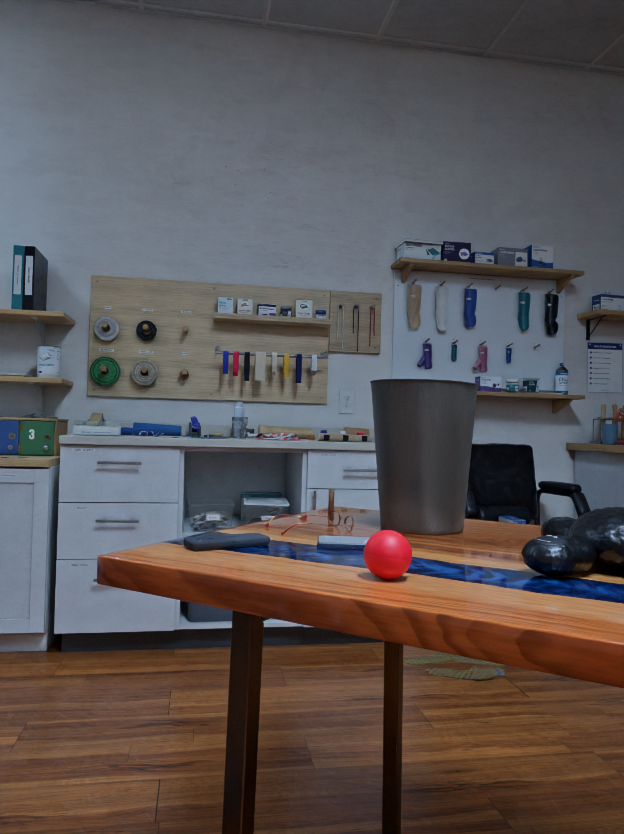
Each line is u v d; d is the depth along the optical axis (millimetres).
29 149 3134
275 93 3344
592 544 931
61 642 2662
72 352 3156
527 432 3560
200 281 3266
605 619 703
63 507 2592
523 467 3381
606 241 3657
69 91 3169
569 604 761
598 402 3636
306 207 3364
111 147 3200
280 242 3338
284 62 3354
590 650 637
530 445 3562
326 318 3353
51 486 2660
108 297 3168
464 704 2260
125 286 3183
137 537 2640
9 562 2594
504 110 3561
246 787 899
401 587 820
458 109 3515
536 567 893
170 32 3256
